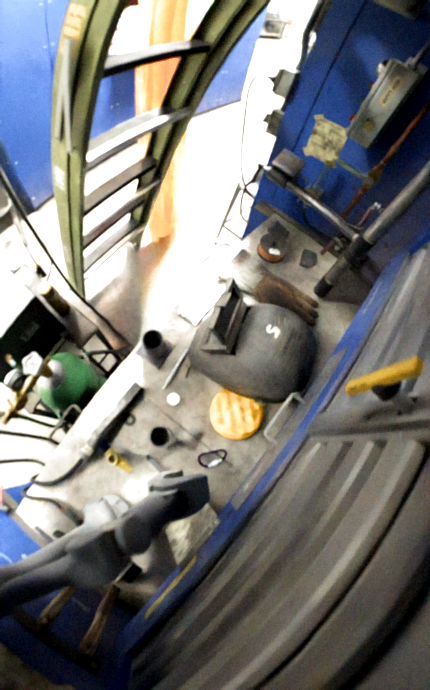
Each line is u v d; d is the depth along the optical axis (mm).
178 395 771
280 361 610
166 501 499
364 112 386
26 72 516
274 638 204
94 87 249
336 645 149
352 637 145
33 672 241
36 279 1040
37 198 1573
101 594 638
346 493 305
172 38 929
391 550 182
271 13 2522
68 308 1034
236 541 466
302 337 643
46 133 1121
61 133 371
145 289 1744
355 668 129
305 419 560
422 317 396
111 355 1495
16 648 265
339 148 582
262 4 160
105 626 520
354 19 166
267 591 279
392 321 536
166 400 774
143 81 1278
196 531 597
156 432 756
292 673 155
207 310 829
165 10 572
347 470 329
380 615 145
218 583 400
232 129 2187
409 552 165
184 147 2024
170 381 784
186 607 408
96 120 1365
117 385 755
